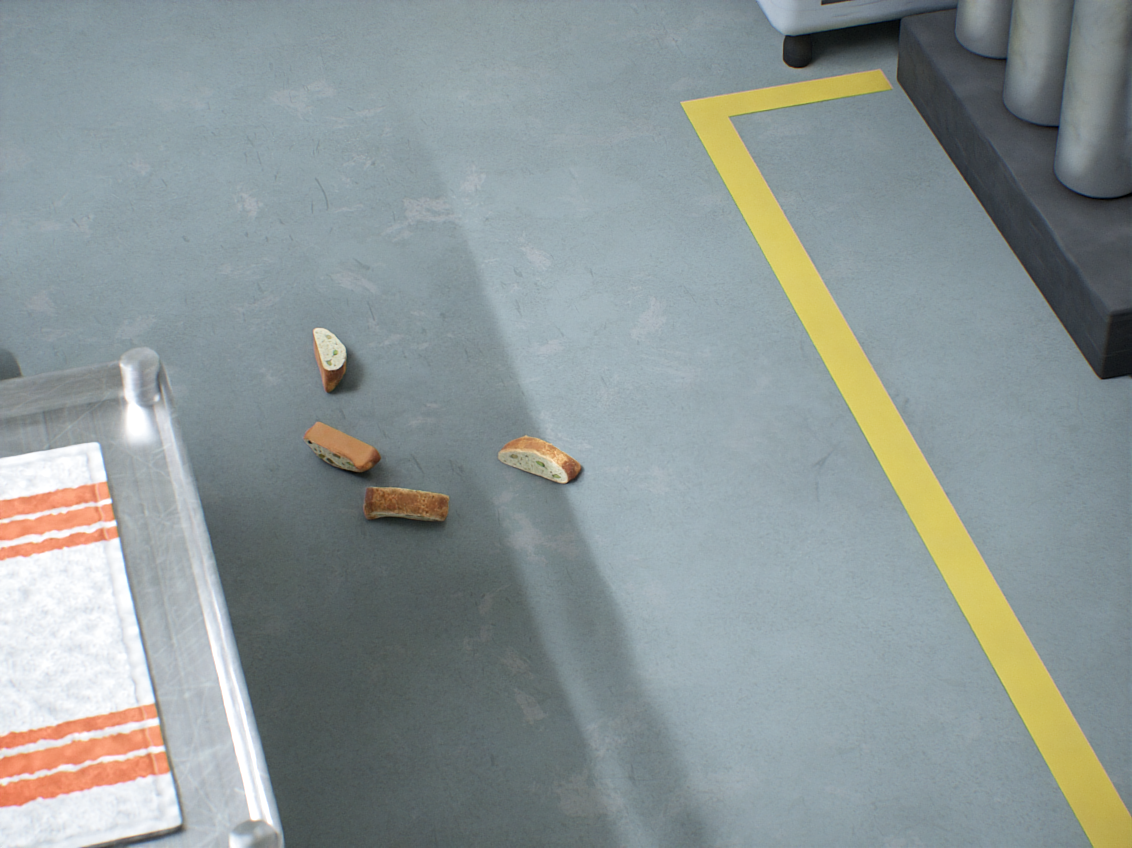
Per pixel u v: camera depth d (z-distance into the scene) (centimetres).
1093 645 272.9
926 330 313.2
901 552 284.1
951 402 303.0
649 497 291.5
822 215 331.2
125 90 355.6
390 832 255.2
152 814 145.0
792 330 313.6
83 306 319.5
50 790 146.4
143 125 349.1
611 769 261.0
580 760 261.9
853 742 263.2
